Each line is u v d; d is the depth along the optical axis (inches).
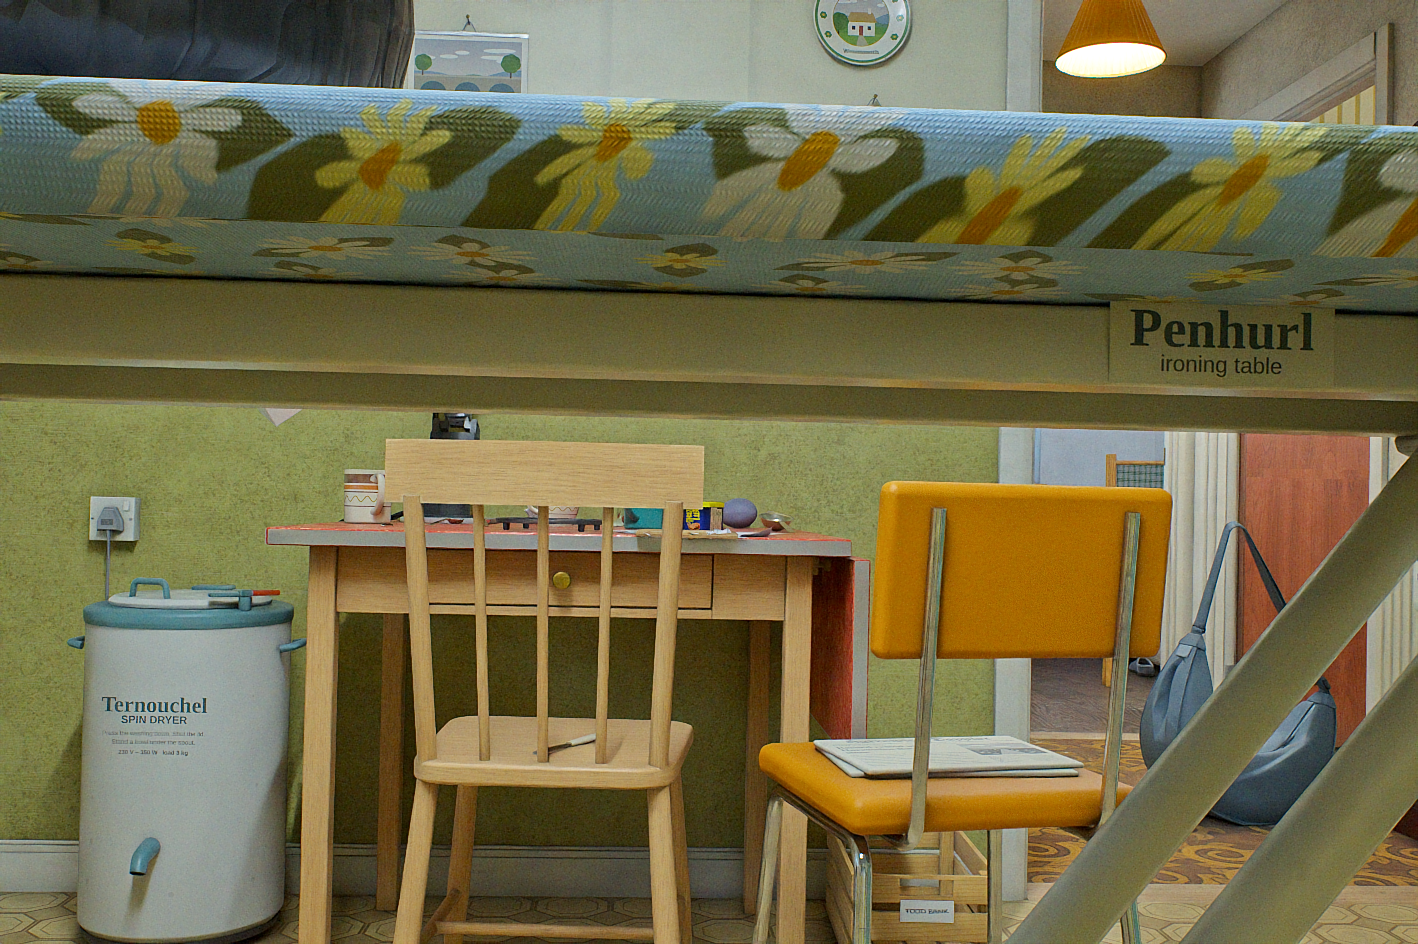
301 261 12.62
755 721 103.75
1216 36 177.04
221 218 10.32
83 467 106.26
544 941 96.07
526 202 10.24
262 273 13.36
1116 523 60.73
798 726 79.84
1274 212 10.48
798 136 10.29
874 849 108.60
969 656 59.82
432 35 107.90
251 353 13.49
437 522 90.86
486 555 79.44
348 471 90.50
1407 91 137.75
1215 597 182.91
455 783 67.90
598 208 10.27
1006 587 59.71
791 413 20.47
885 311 13.80
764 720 103.79
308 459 107.11
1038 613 60.26
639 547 77.53
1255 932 15.40
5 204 10.10
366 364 13.58
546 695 68.28
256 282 13.53
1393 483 19.87
